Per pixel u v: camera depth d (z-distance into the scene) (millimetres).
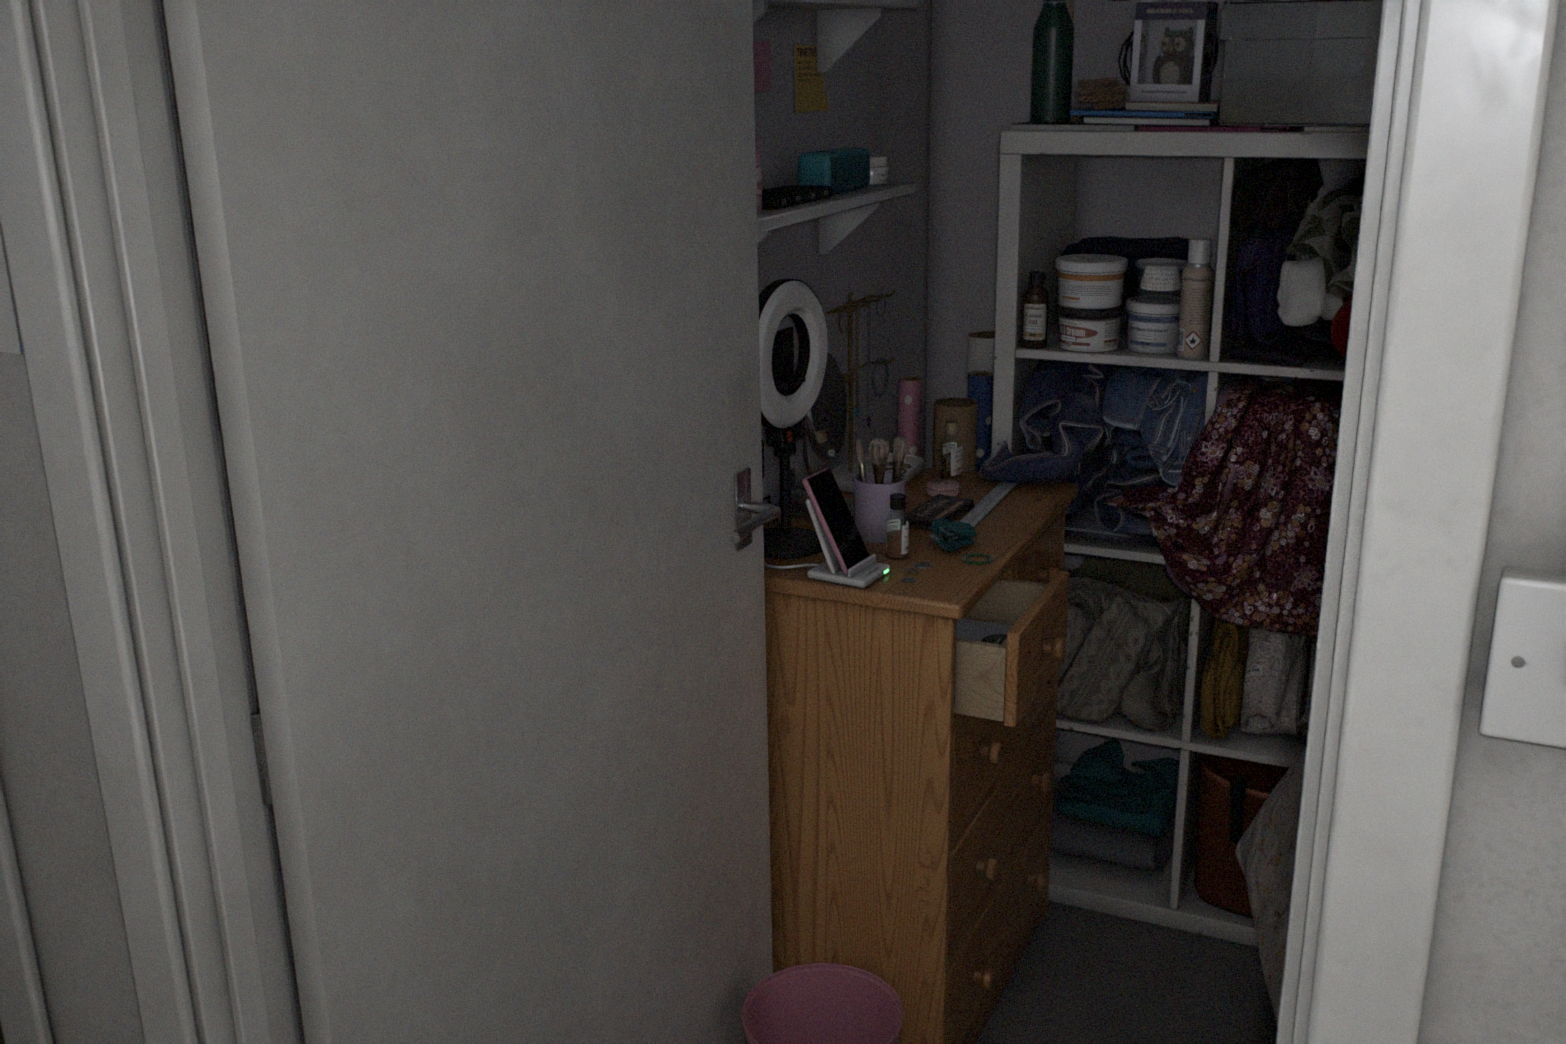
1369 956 814
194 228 1184
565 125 1554
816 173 2302
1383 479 739
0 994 1406
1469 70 672
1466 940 805
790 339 2192
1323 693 829
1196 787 2824
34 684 1274
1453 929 806
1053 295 2791
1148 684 2710
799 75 2373
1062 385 2593
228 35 1148
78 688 1250
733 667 2061
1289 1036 898
